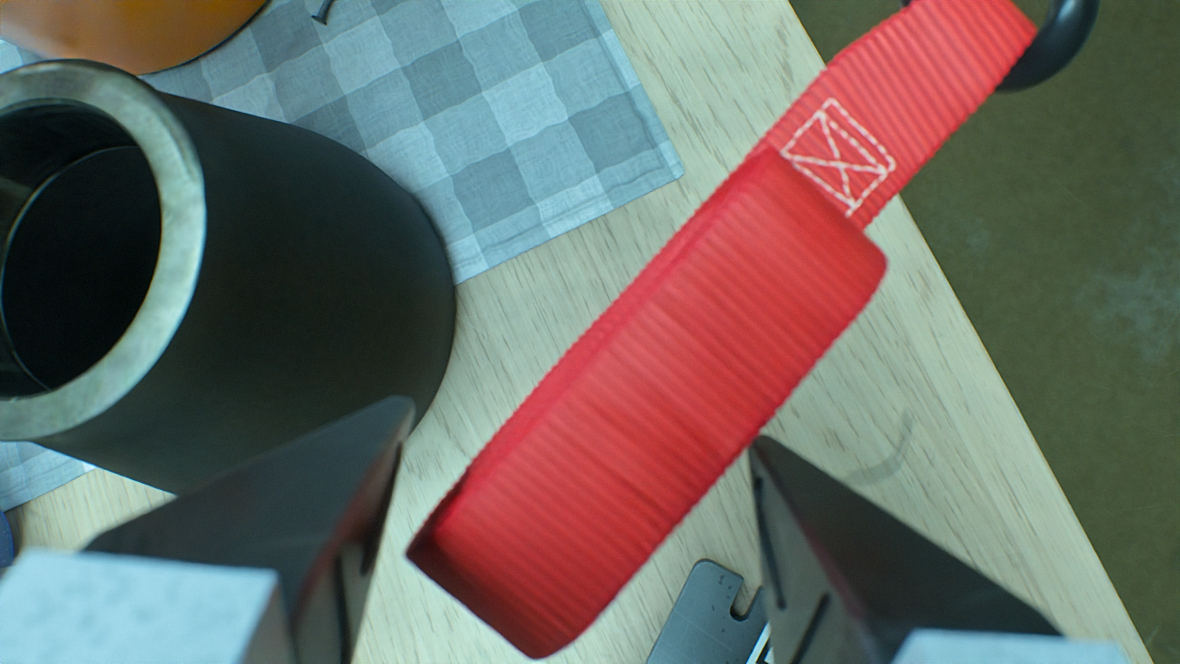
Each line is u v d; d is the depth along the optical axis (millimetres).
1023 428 298
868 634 81
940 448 300
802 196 116
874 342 309
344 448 107
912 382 305
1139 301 1196
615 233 328
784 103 328
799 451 306
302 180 245
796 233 113
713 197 135
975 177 1255
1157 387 1174
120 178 273
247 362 221
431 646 312
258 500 90
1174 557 1136
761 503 124
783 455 125
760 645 288
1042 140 1251
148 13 315
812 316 113
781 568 111
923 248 312
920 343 307
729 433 112
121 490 337
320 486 95
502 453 115
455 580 112
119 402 193
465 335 329
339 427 114
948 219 1250
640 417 109
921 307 309
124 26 316
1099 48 1261
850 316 114
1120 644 282
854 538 100
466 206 337
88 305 295
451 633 312
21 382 224
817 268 113
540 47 344
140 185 288
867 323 311
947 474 299
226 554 79
